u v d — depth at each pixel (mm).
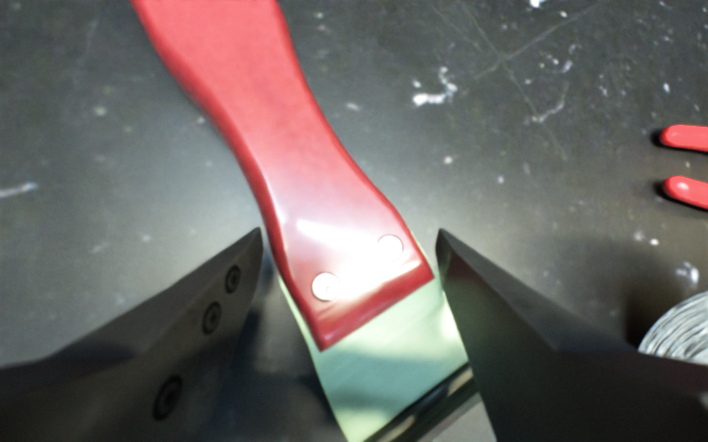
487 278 78
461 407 100
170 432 63
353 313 90
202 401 74
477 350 83
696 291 159
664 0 194
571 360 52
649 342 134
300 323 96
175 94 128
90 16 128
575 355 53
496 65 161
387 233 96
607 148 165
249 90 95
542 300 70
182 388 66
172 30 94
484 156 150
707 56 192
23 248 109
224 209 124
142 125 124
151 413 57
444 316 107
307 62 142
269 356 118
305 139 96
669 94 180
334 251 92
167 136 125
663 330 129
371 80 146
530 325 62
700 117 181
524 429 66
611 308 148
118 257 114
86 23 127
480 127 153
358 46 148
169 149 124
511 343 68
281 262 90
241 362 116
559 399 56
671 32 190
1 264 107
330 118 139
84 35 126
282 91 97
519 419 67
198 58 94
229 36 97
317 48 144
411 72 151
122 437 50
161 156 123
